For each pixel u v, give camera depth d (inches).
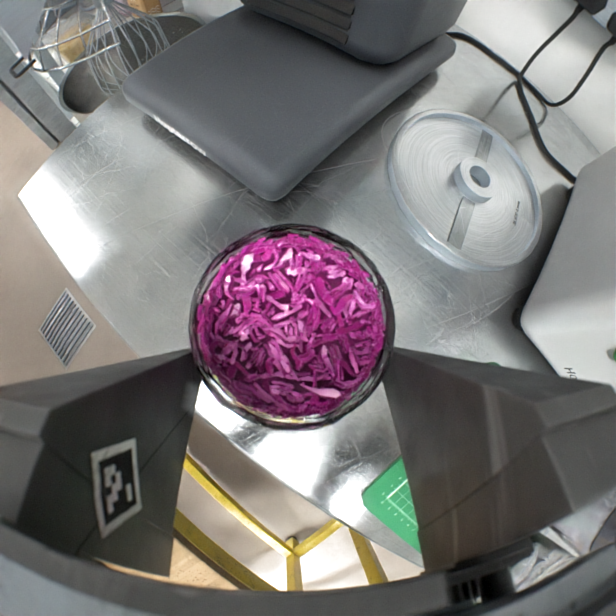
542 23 9.23
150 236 9.69
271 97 8.56
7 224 43.20
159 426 3.05
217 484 37.90
